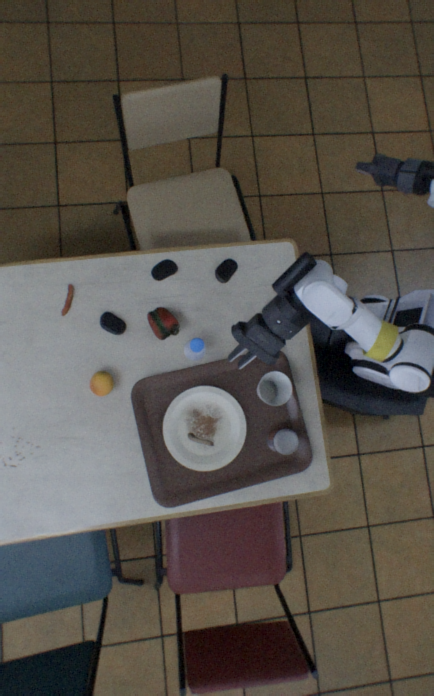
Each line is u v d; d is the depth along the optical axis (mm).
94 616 1919
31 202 2140
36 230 2124
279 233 2251
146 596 1952
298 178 2304
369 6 2496
